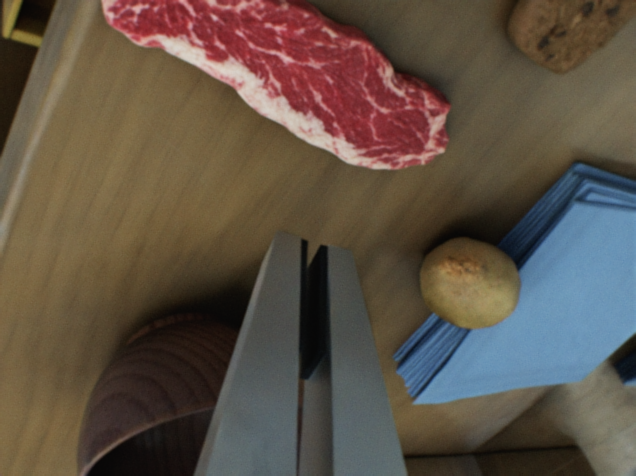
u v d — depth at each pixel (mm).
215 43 197
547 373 446
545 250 322
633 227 333
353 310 147
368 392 132
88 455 256
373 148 252
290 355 132
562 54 238
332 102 227
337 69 218
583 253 337
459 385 402
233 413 117
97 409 264
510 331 375
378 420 127
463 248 302
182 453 340
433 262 307
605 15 229
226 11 191
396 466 121
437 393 398
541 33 228
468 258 297
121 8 180
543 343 405
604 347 445
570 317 390
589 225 318
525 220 333
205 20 190
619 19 233
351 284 153
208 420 346
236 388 122
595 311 396
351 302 149
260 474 111
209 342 273
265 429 117
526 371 429
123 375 266
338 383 131
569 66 244
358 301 150
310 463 130
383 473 119
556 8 221
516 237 337
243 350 129
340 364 134
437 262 304
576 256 337
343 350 138
